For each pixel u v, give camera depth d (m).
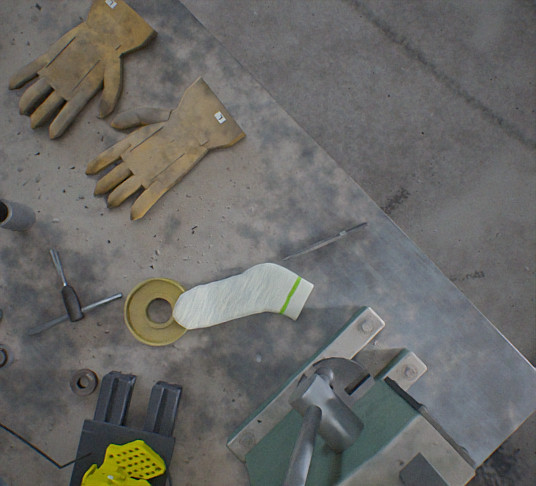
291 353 0.736
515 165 1.670
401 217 1.656
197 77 0.760
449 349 0.739
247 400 0.731
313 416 0.423
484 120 1.679
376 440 0.410
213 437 0.728
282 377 0.734
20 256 0.741
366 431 0.440
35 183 0.748
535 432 1.618
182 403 0.730
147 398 0.730
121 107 0.756
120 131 0.754
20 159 0.750
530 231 1.657
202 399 0.731
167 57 0.762
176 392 0.692
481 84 1.686
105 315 0.737
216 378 0.733
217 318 0.729
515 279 1.647
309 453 0.376
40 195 0.747
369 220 0.749
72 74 0.733
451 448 0.392
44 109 0.732
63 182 0.749
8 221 0.675
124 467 0.668
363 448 0.417
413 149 1.671
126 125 0.737
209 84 0.760
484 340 0.740
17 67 0.759
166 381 0.732
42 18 0.764
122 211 0.747
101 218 0.746
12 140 0.752
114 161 0.734
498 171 1.669
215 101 0.723
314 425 0.412
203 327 0.725
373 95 1.681
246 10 1.695
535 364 1.631
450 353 0.738
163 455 0.680
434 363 0.737
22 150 0.751
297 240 0.746
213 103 0.725
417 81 1.685
